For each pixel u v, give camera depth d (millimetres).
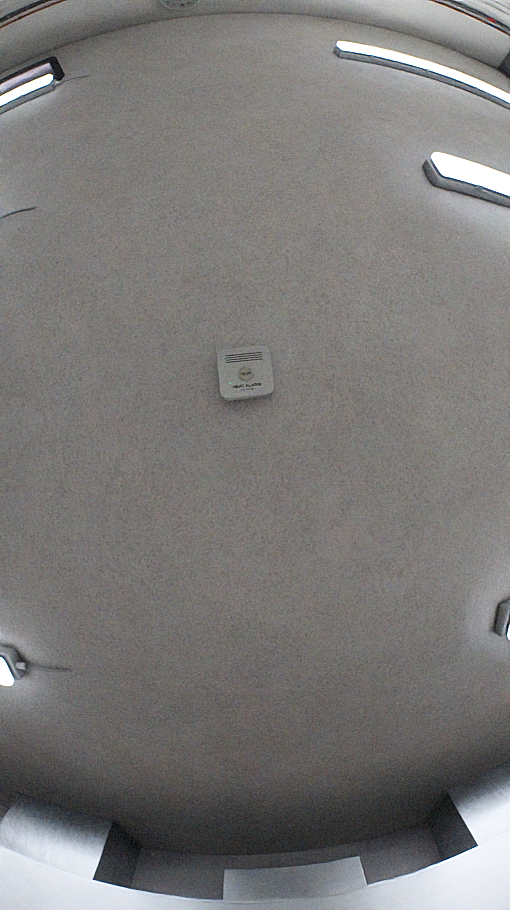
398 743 608
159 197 608
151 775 608
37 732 608
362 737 608
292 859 554
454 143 608
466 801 493
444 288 608
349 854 527
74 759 608
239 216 608
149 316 608
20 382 608
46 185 608
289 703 608
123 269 608
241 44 608
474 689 608
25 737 608
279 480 608
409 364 608
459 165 523
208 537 608
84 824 540
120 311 608
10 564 608
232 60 608
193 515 608
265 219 608
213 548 608
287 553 608
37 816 496
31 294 608
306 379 608
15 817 434
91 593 608
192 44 608
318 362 608
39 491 608
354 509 608
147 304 608
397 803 608
